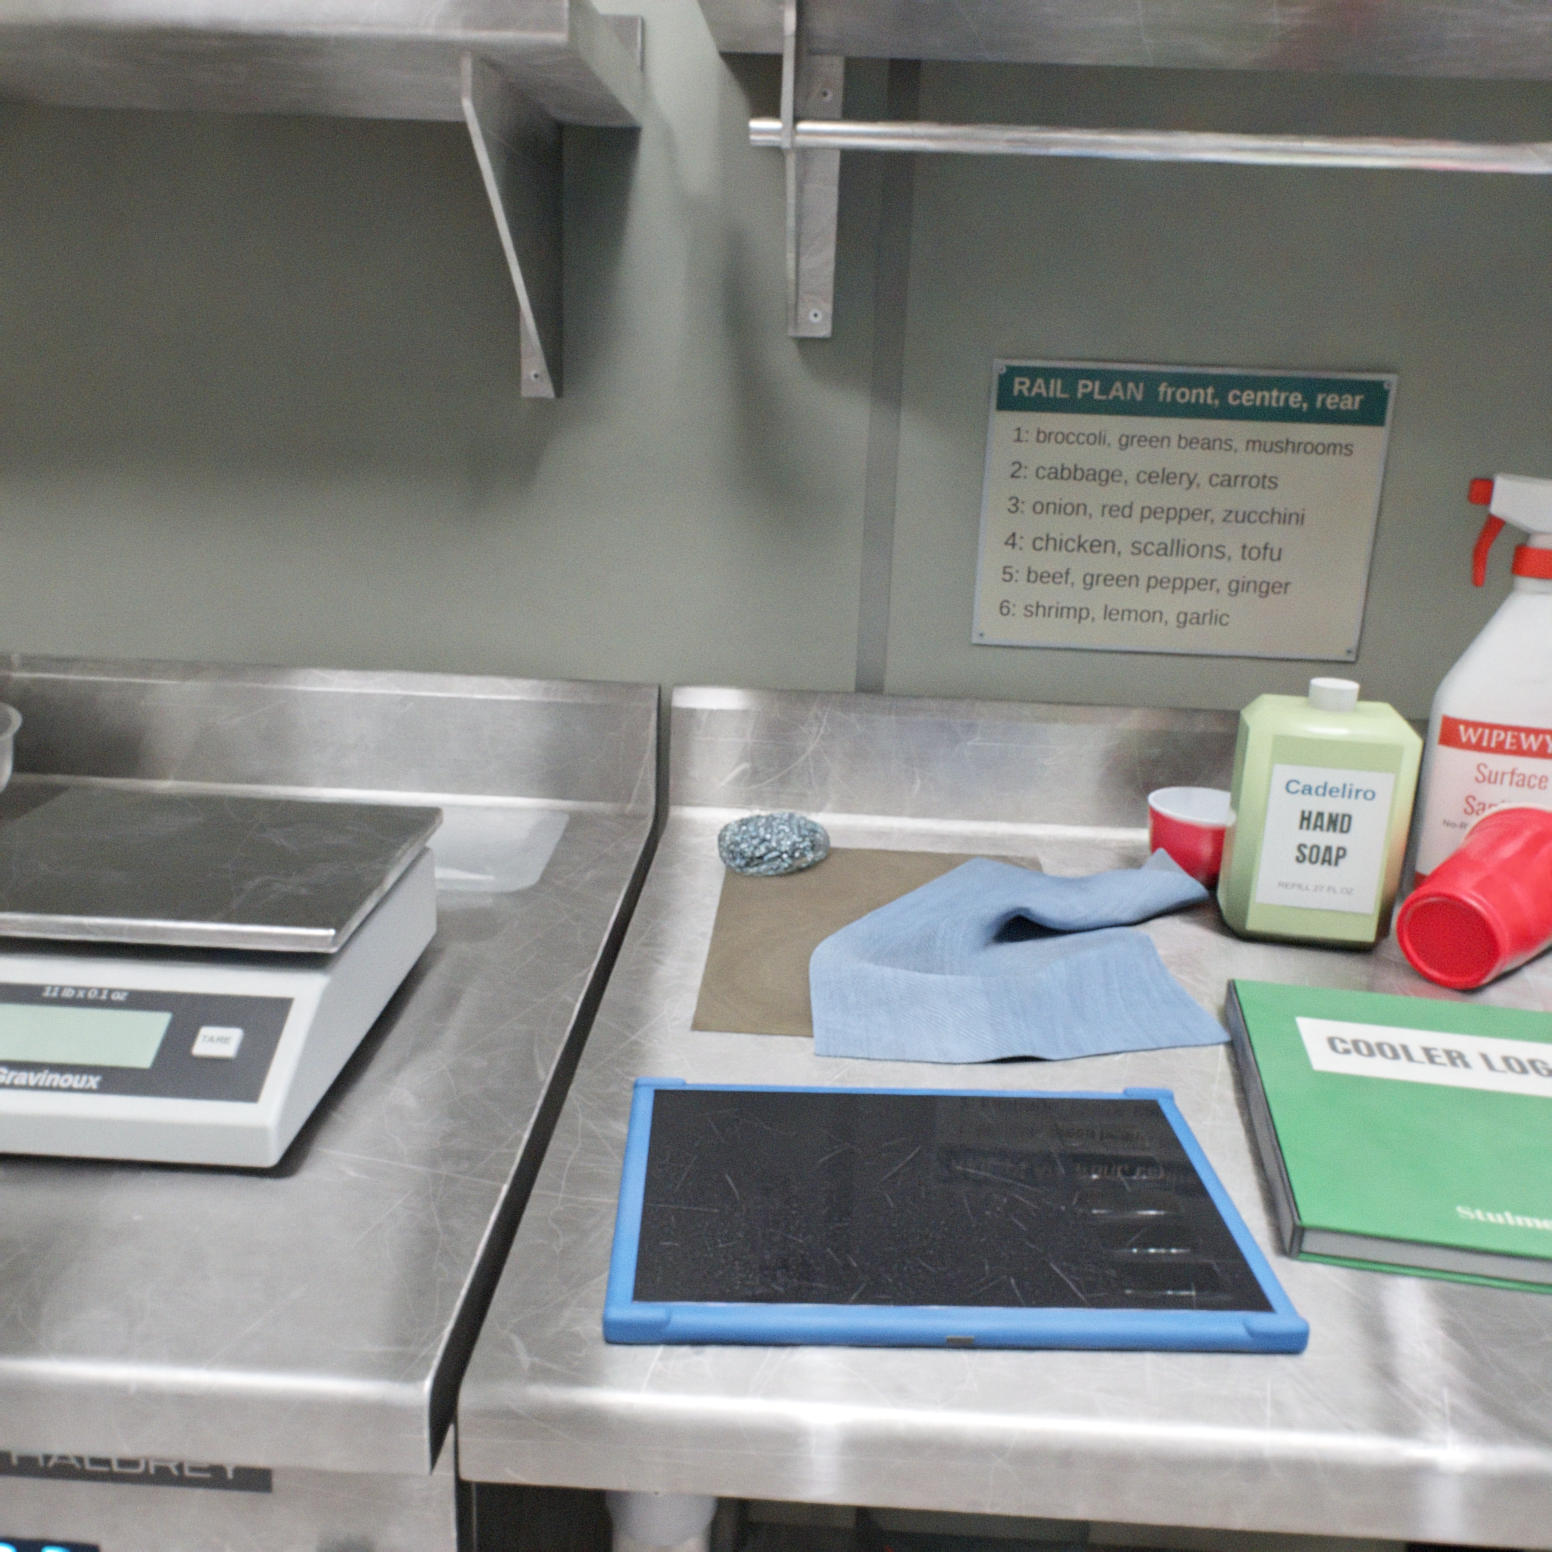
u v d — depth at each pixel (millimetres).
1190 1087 748
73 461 1119
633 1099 695
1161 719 1109
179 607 1147
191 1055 644
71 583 1145
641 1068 745
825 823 1132
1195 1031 807
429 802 1142
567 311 1074
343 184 1056
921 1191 624
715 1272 564
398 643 1147
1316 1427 512
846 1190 623
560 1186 639
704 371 1081
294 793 1145
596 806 1139
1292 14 844
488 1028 781
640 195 1050
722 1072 744
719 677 1144
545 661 1146
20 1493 570
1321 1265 604
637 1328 536
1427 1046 763
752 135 807
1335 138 797
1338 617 1107
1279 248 1042
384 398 1096
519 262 920
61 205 1068
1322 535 1091
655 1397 515
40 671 1132
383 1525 567
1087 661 1129
